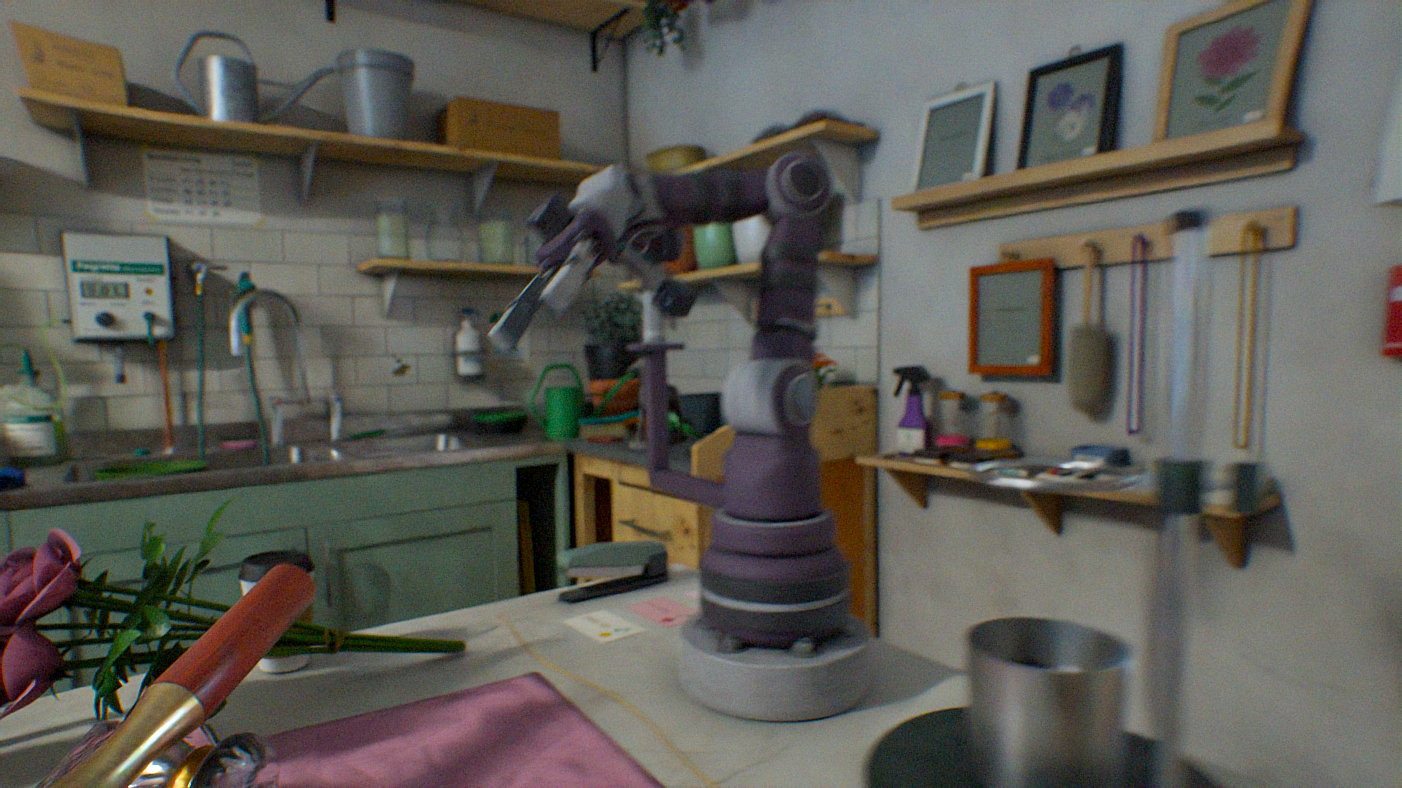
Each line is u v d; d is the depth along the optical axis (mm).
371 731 638
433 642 776
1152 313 1627
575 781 559
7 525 1710
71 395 2252
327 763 587
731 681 647
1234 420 1516
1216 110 1467
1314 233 1398
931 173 1989
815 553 672
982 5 1890
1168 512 461
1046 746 479
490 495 2318
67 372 2244
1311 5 1400
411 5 2719
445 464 2233
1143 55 1603
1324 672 1435
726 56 2681
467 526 2286
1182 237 451
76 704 701
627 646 809
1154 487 471
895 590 2238
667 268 2749
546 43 3007
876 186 2194
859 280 2256
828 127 2058
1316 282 1399
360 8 2626
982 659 503
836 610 669
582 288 3147
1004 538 1945
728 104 2690
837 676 648
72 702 706
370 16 2646
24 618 550
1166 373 1613
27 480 1781
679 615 895
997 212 1882
